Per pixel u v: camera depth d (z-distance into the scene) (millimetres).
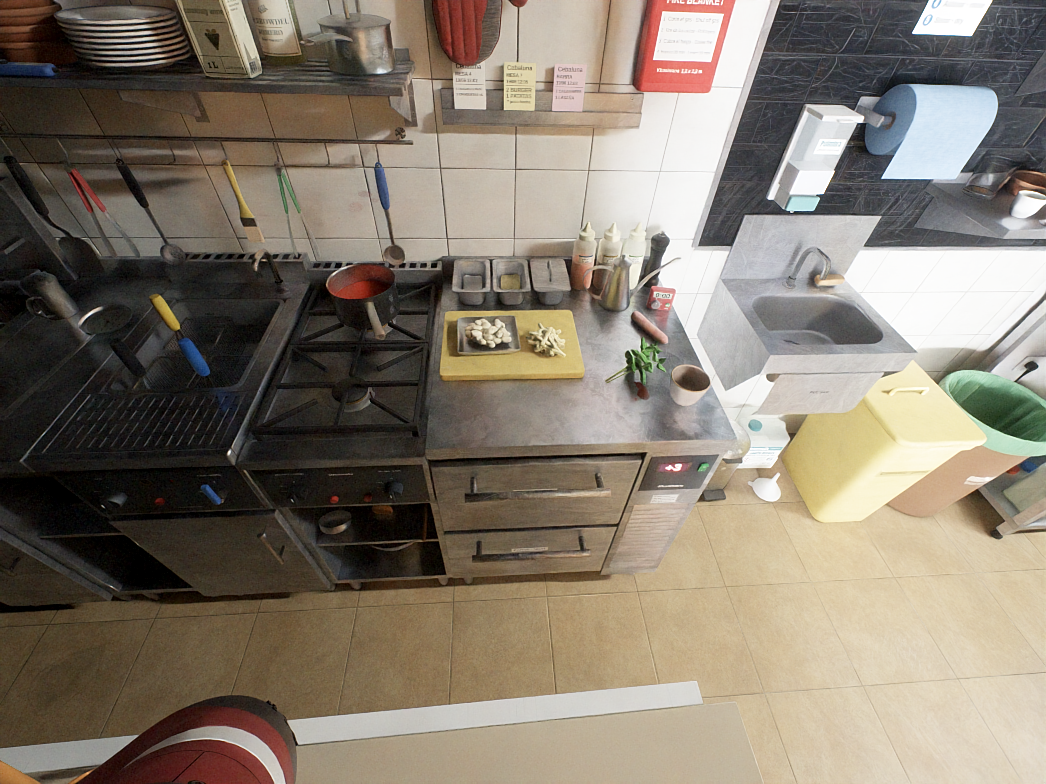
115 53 824
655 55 1017
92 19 864
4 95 1045
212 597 1592
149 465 946
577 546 1381
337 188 1243
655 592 1661
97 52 820
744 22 1039
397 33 1011
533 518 1236
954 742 1383
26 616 1528
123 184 1199
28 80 824
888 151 1132
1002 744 1384
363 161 1198
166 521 1123
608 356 1198
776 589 1685
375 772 609
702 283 1548
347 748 626
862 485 1651
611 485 1140
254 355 1150
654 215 1360
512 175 1249
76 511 1243
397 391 1147
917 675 1505
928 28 1067
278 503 1103
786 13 1032
